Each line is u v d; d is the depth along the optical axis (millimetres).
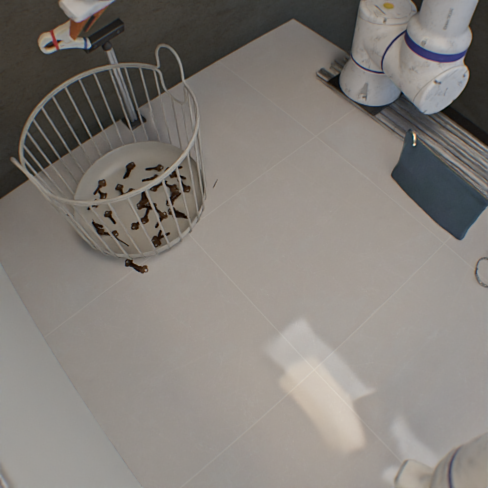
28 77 1300
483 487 377
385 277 1068
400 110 1288
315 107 1341
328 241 1121
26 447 533
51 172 1260
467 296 1036
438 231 1124
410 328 1005
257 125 1313
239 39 1824
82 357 997
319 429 908
